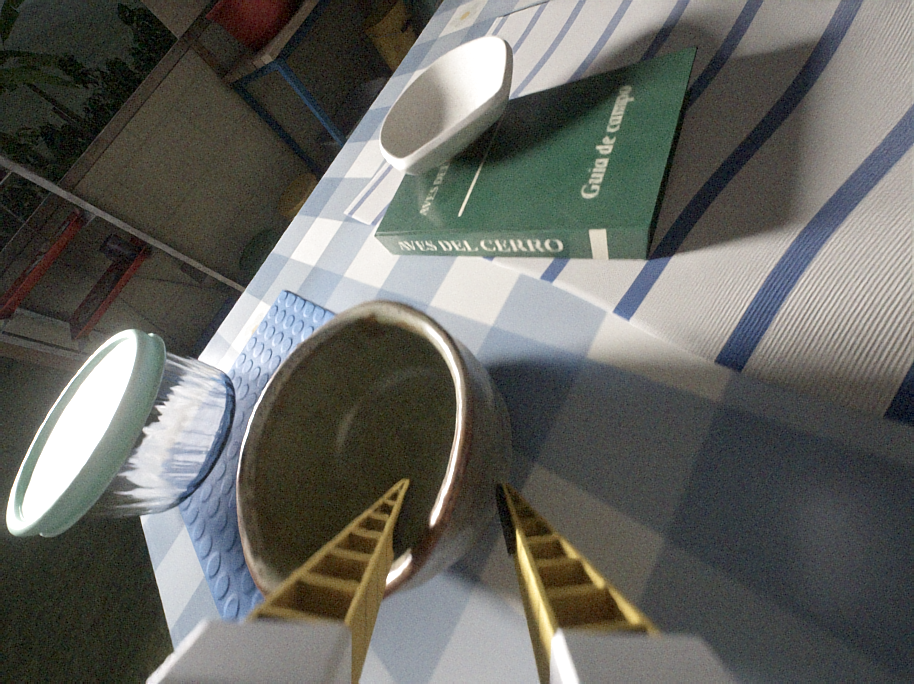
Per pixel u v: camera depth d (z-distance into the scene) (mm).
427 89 262
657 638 52
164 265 1470
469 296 220
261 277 389
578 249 181
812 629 100
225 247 1624
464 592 149
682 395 140
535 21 322
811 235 140
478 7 403
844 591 100
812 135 156
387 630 159
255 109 1496
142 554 1584
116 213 1307
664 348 151
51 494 215
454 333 213
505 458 129
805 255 138
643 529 128
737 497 119
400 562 96
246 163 1578
